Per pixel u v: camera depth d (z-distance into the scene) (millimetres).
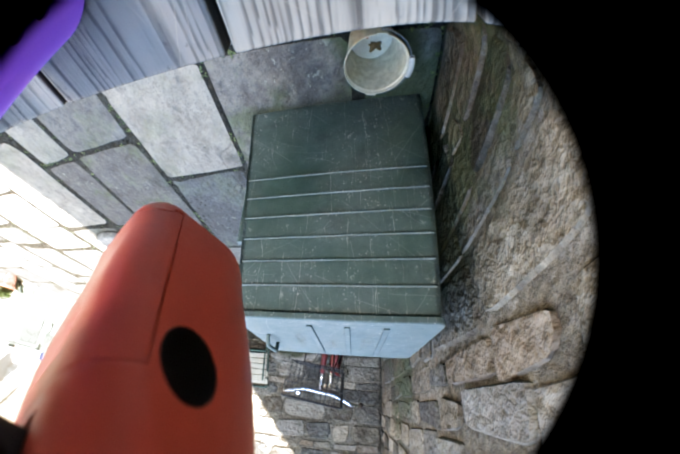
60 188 1723
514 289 495
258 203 942
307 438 3000
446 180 884
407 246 752
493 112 526
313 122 1020
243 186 1530
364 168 884
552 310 382
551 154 358
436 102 912
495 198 572
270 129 1064
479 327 659
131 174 1539
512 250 496
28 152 1431
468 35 574
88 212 1960
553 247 373
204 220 1887
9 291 3689
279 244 860
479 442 608
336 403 3078
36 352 4275
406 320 670
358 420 2938
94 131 1274
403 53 724
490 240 590
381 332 765
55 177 1623
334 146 950
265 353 3445
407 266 731
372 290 732
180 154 1366
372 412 2938
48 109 165
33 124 1246
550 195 373
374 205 825
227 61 934
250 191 972
